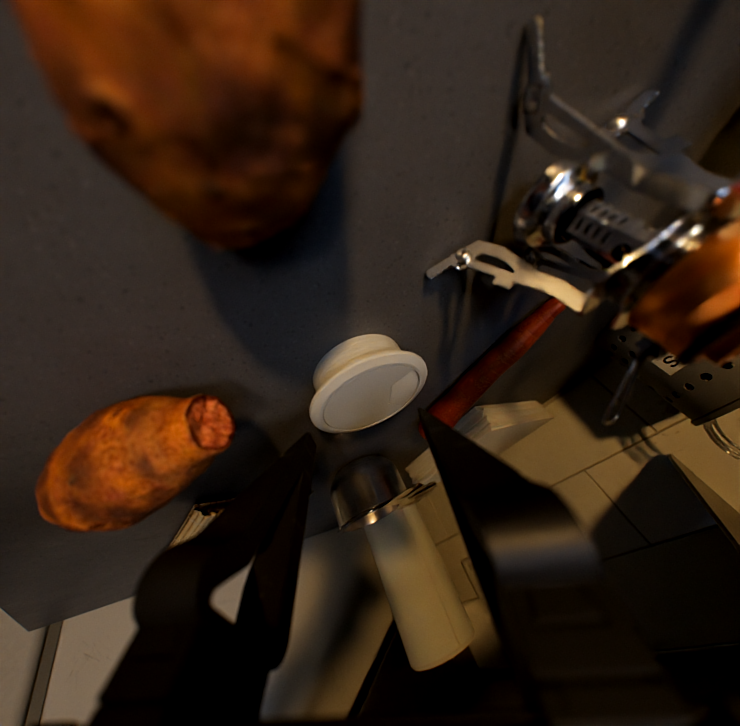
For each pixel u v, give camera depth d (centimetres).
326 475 29.6
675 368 24.0
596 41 8.7
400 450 33.2
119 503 9.3
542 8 7.6
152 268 8.6
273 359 13.6
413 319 15.5
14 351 8.9
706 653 30.3
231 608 42.1
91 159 6.5
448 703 43.0
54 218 7.0
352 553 57.4
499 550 5.4
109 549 22.5
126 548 23.7
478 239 12.9
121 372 10.9
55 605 27.3
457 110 8.6
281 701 38.3
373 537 47.5
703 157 14.8
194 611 6.5
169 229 8.0
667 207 16.9
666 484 33.4
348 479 26.6
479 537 6.1
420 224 11.1
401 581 42.4
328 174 8.6
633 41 9.1
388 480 26.6
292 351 13.7
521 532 5.4
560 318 22.9
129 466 9.2
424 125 8.6
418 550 44.6
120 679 6.0
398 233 11.1
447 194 10.6
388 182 9.4
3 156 5.9
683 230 7.4
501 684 43.1
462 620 40.0
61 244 7.4
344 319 13.4
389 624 51.8
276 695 38.4
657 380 25.7
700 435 31.7
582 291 20.8
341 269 11.3
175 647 6.2
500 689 42.0
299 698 39.3
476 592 49.6
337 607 49.4
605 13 8.2
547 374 33.3
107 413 10.1
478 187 10.9
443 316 16.4
